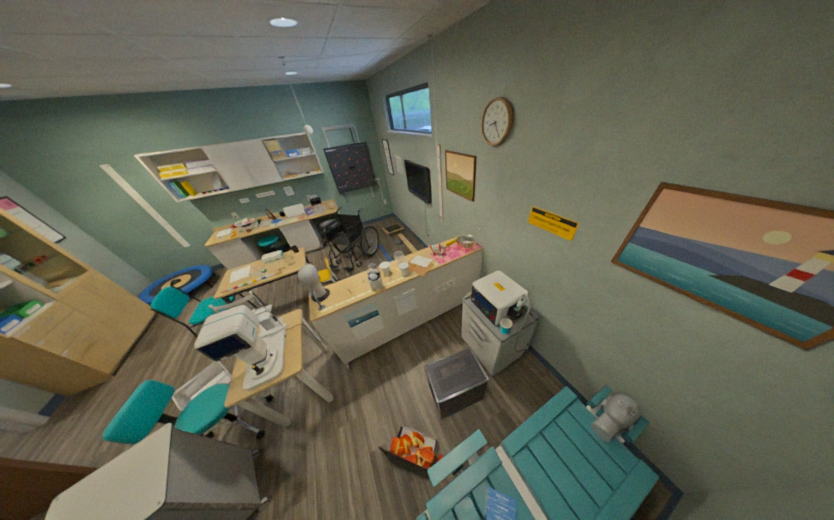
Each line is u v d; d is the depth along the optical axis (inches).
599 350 57.71
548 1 40.14
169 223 134.04
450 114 77.51
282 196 155.80
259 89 122.31
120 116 104.79
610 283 48.73
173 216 133.21
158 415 57.92
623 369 53.51
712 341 36.95
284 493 60.08
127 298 111.52
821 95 22.47
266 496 58.51
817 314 26.98
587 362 62.81
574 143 44.91
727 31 25.75
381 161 176.64
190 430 58.33
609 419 47.21
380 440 67.76
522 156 57.19
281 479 62.50
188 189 124.18
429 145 99.02
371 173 174.45
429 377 64.53
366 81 142.59
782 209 26.34
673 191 34.30
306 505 57.81
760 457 36.86
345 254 160.82
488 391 76.27
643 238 39.97
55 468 57.35
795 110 23.91
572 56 39.92
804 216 25.43
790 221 26.33
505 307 58.88
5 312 78.19
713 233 32.17
